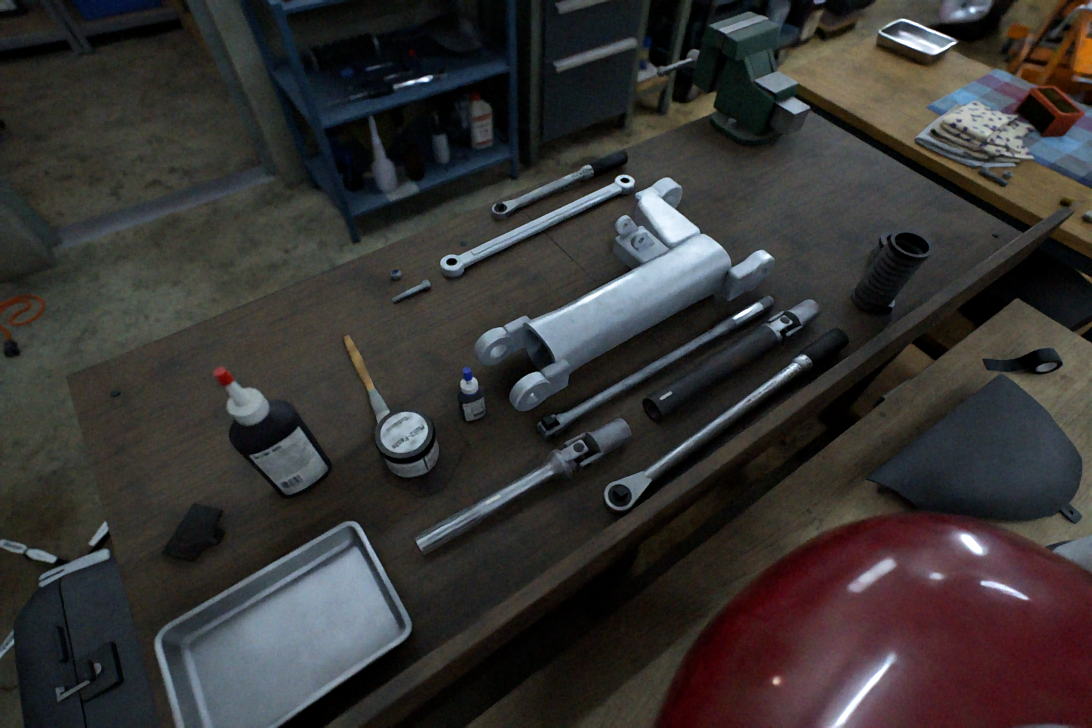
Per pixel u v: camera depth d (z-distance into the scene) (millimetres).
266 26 1942
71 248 2150
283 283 2082
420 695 556
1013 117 1254
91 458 710
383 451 660
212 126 2644
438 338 839
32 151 2479
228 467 709
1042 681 365
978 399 897
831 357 842
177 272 2097
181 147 2541
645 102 2889
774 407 787
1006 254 882
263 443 580
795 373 793
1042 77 2524
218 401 764
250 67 1999
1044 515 816
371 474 710
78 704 970
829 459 865
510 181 2474
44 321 1943
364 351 821
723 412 762
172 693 536
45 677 993
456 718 1307
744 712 423
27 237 1981
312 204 2345
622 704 667
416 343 832
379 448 663
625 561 1033
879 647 404
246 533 661
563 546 665
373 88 1888
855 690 392
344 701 566
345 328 844
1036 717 355
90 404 755
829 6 3379
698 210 1030
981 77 1383
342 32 2093
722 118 1182
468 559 653
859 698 388
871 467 859
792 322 843
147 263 2119
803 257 967
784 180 1091
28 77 2811
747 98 1123
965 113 1220
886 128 1246
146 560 640
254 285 2072
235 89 2129
